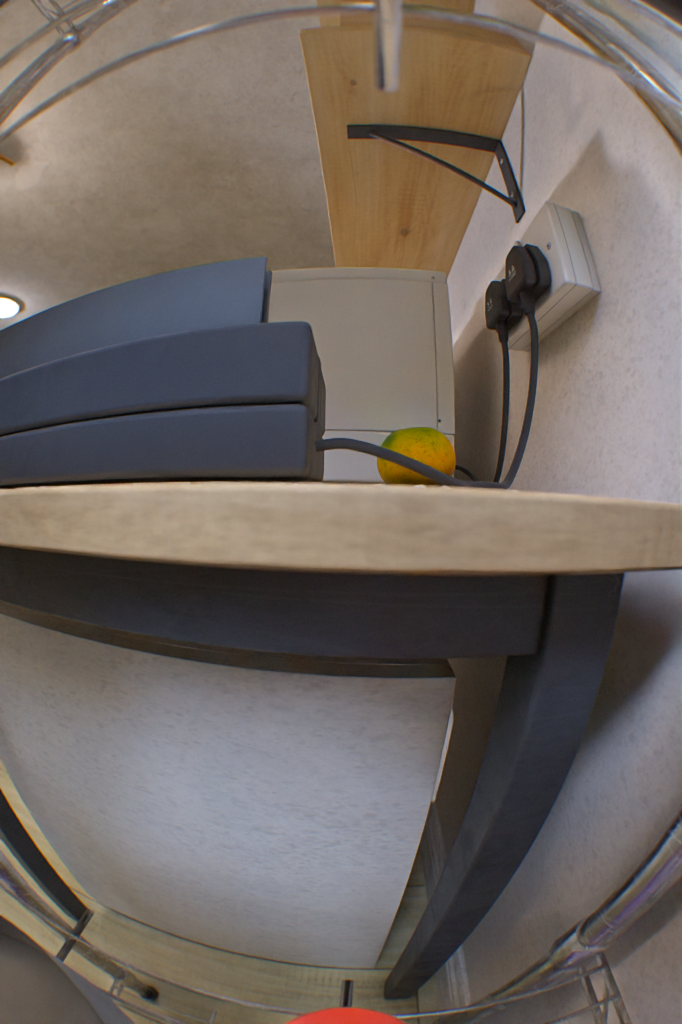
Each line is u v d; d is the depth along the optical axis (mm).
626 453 182
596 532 102
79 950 110
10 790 472
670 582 140
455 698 559
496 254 354
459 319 568
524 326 262
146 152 862
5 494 119
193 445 165
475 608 133
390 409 403
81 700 219
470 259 458
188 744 213
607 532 102
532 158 195
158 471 168
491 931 198
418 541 108
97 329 207
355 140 277
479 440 506
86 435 167
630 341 160
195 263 1936
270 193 1331
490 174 299
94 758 226
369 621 137
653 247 110
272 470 166
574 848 154
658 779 109
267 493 109
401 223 456
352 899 225
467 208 391
